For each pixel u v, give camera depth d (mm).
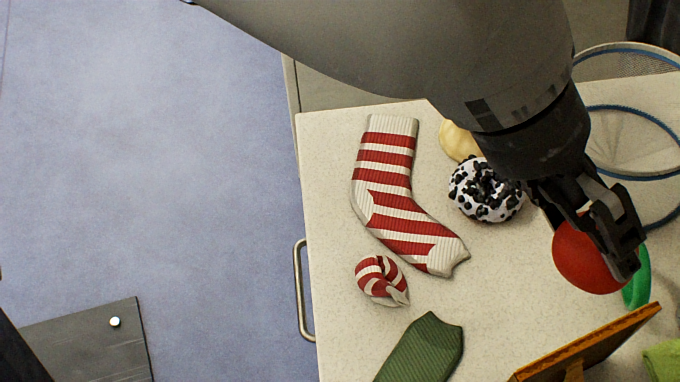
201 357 2004
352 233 1095
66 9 2536
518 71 598
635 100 1144
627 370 994
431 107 1182
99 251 2148
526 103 616
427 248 1070
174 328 2041
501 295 1045
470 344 1017
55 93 2390
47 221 2196
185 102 2355
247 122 2314
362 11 527
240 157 2262
